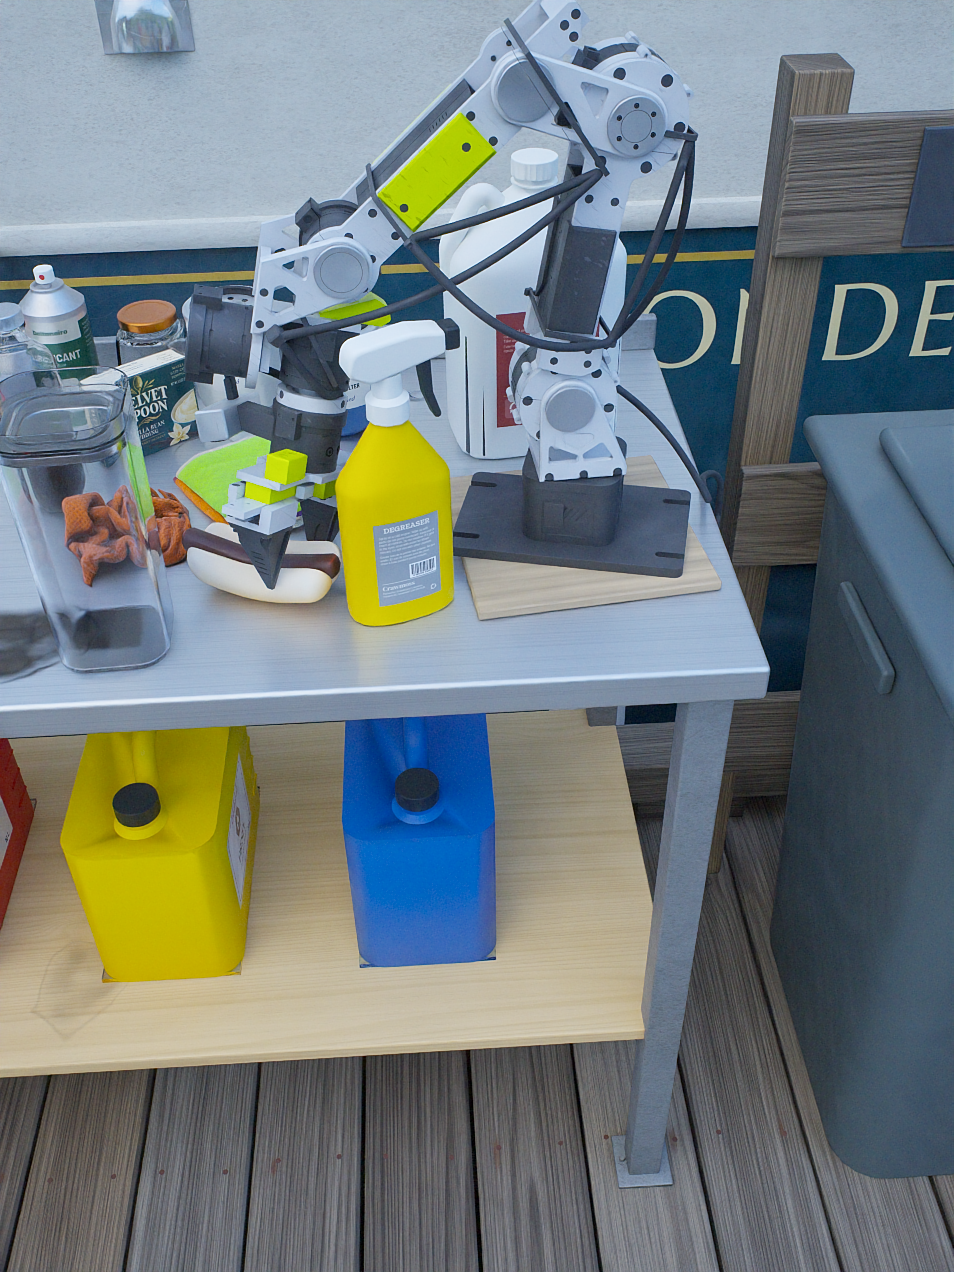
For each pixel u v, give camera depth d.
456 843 1.312
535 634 1.040
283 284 0.922
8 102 1.611
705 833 1.156
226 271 1.773
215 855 1.328
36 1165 1.606
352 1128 1.636
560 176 1.713
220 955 1.417
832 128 1.199
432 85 1.627
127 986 1.437
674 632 1.038
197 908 1.357
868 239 1.273
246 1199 1.571
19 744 1.751
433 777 1.324
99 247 1.726
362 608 1.038
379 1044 1.373
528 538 1.112
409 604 1.044
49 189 1.686
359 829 1.314
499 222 1.128
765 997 1.800
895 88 1.662
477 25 1.583
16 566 1.130
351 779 1.370
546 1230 1.529
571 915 1.503
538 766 1.698
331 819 1.630
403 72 1.615
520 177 1.118
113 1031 1.392
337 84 1.620
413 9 1.567
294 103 1.632
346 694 0.993
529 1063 1.705
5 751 1.544
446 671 1.006
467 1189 1.570
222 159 1.673
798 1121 1.634
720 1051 1.713
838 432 1.341
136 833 1.311
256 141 1.660
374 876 1.339
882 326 1.886
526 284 1.137
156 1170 1.597
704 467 2.031
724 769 1.770
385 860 1.323
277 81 1.613
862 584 1.275
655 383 1.372
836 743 1.415
